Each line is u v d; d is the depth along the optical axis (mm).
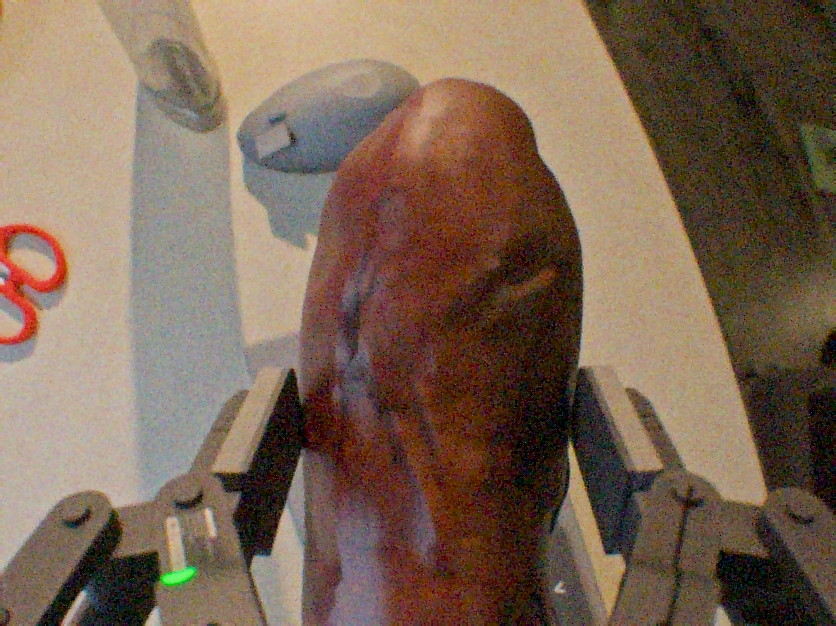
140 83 300
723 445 303
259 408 105
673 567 68
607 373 115
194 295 282
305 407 126
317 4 324
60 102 292
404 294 103
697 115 1227
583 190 320
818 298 1181
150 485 262
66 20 303
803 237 1206
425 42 327
